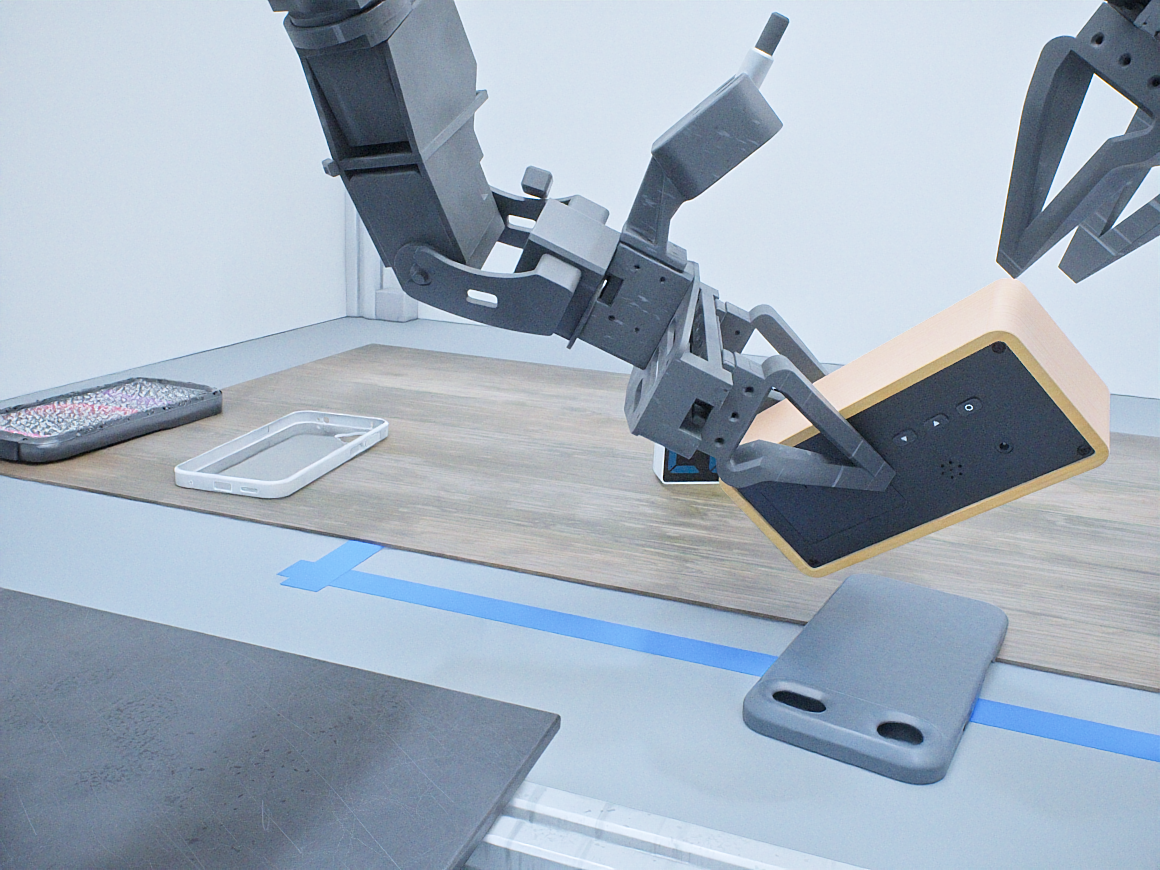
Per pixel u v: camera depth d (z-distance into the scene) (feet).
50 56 2.700
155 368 3.141
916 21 3.380
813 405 1.342
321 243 3.968
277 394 2.870
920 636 1.533
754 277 3.747
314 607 1.613
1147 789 1.249
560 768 1.228
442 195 1.336
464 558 1.811
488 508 2.060
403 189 1.332
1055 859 1.114
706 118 1.307
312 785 0.976
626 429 2.691
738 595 1.713
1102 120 3.273
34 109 2.675
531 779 1.204
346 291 4.171
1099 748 1.330
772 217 3.676
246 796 0.956
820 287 3.678
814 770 1.250
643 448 2.527
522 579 1.754
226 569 1.736
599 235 1.405
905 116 3.457
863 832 1.141
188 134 3.213
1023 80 3.319
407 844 0.901
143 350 3.151
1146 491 2.386
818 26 3.481
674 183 1.361
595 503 2.120
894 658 1.466
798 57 3.524
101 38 2.849
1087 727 1.379
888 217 3.548
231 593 1.647
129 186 3.012
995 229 3.447
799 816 1.162
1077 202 1.128
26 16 2.619
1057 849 1.130
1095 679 1.504
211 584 1.676
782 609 1.668
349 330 3.907
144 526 1.904
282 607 1.607
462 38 1.376
